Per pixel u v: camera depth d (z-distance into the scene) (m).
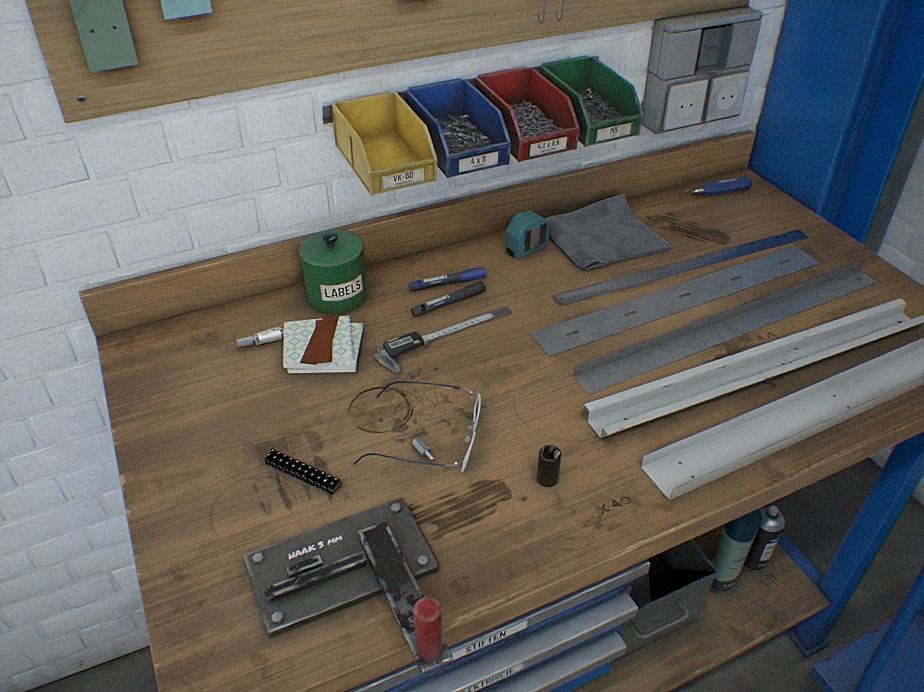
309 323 1.197
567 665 1.097
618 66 1.371
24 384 1.236
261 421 1.075
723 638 1.570
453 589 0.877
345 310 1.253
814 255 1.384
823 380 1.104
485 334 1.217
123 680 1.707
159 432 1.059
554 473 0.972
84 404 1.309
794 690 1.689
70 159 1.064
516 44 1.258
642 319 1.243
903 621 1.231
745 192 1.553
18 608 1.521
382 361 1.164
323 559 0.893
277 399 1.108
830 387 1.124
